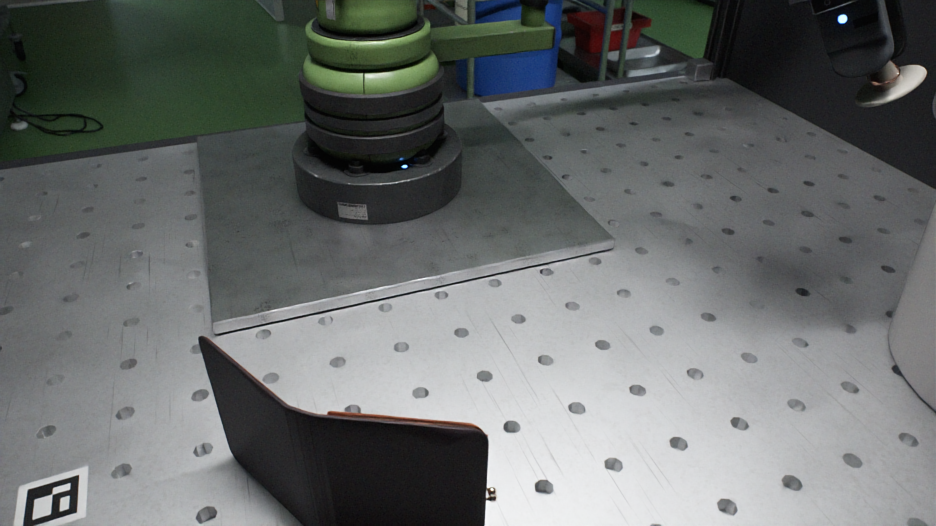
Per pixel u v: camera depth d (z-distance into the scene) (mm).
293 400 484
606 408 480
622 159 801
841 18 446
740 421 476
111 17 3795
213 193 700
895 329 523
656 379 504
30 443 450
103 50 3323
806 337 544
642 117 904
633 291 592
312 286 572
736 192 738
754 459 444
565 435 460
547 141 840
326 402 482
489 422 469
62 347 527
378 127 614
